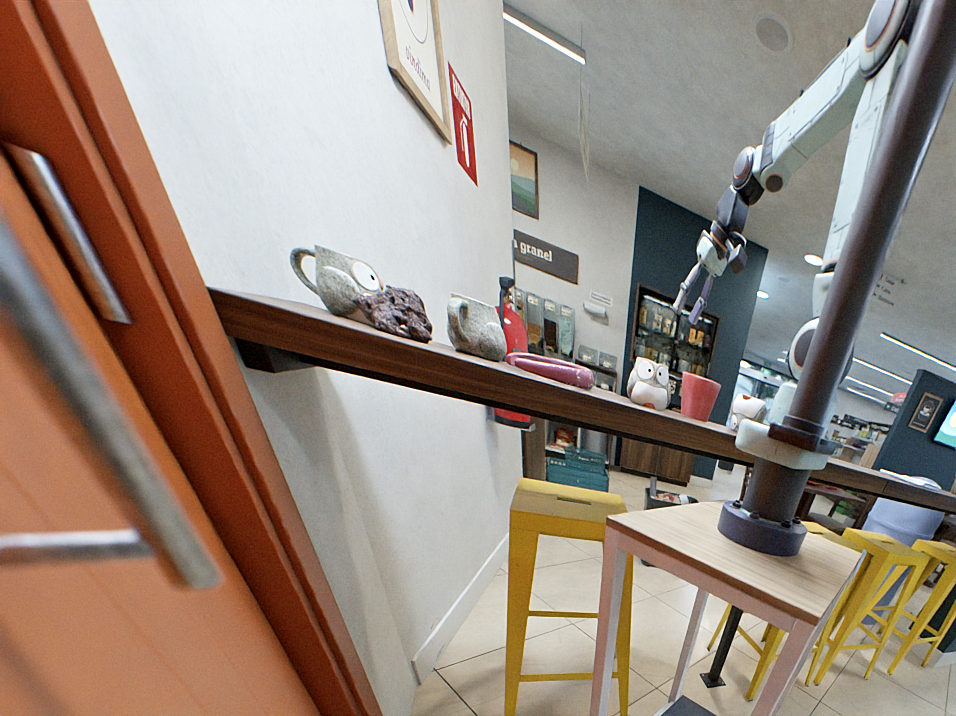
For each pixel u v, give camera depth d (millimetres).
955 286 3573
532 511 832
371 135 793
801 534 617
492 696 1279
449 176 1127
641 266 3925
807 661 2052
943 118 1951
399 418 989
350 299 602
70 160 326
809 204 3032
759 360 11269
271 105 578
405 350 540
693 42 1973
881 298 3816
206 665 272
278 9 575
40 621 136
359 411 836
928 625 2441
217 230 479
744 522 593
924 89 311
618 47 2147
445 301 1174
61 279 318
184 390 428
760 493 595
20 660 121
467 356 643
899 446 5228
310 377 687
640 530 542
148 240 374
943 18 291
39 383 105
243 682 341
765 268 4563
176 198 420
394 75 846
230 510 505
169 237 390
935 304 4077
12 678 116
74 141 322
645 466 4799
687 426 781
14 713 112
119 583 202
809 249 3759
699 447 820
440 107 1029
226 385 457
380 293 590
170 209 394
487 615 1640
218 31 499
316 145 663
